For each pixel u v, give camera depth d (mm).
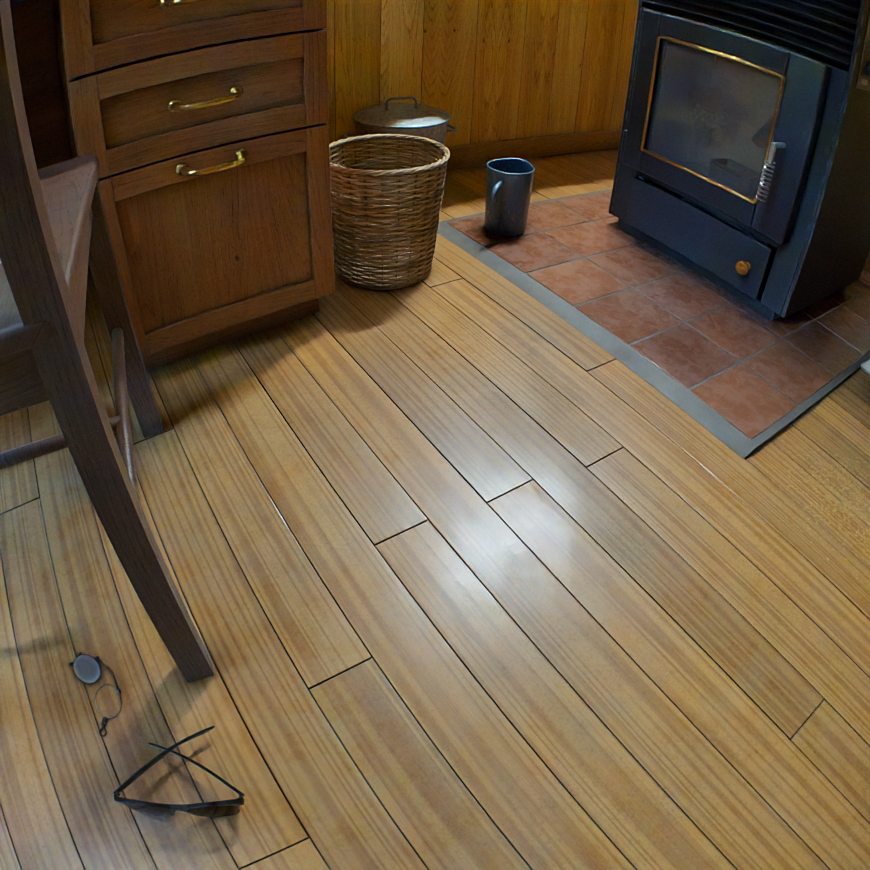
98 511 473
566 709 648
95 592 721
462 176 1803
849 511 869
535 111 1876
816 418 1038
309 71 843
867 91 895
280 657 683
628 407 1033
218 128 823
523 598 757
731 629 720
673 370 1098
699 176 1220
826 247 1159
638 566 795
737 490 900
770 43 963
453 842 534
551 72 1804
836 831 502
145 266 899
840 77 857
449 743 616
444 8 1473
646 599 757
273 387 1034
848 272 1339
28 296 350
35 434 929
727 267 1284
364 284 1268
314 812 550
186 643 607
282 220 995
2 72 241
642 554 809
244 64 779
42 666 631
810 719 617
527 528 839
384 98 1574
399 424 980
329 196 1009
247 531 814
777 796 548
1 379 384
